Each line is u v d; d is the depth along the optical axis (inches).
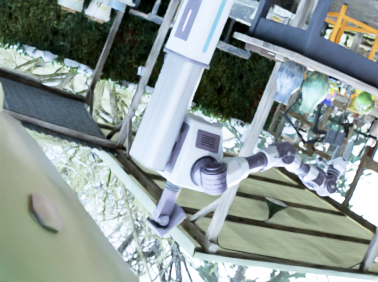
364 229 286.51
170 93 103.25
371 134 269.01
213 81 340.06
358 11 255.72
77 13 302.57
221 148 108.03
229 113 351.39
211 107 342.34
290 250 218.65
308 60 108.09
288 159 111.39
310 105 113.79
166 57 114.99
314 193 314.83
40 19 298.23
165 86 104.88
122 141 262.04
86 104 307.70
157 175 255.25
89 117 292.13
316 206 299.16
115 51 316.01
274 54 120.62
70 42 307.94
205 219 226.22
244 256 196.26
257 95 353.90
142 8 313.47
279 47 111.44
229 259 190.32
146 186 230.52
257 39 117.96
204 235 192.22
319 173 116.25
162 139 103.63
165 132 103.50
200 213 197.15
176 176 105.17
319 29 108.65
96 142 257.93
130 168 245.34
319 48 110.13
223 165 104.06
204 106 341.94
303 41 109.59
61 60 305.45
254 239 218.94
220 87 353.06
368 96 118.01
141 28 318.14
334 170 118.54
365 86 114.10
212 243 187.58
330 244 242.65
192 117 107.33
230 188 187.08
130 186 230.47
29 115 256.06
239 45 339.62
